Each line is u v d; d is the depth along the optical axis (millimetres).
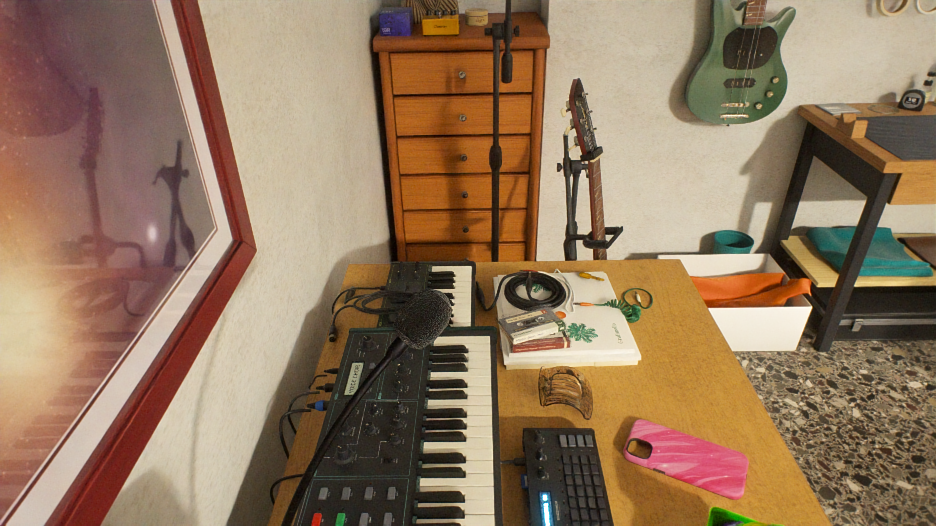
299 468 905
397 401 881
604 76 2231
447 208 2324
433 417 857
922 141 1926
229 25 851
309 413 998
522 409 995
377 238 2142
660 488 863
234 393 846
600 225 1539
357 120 1799
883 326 2235
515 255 2434
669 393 1020
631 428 946
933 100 2278
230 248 801
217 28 810
